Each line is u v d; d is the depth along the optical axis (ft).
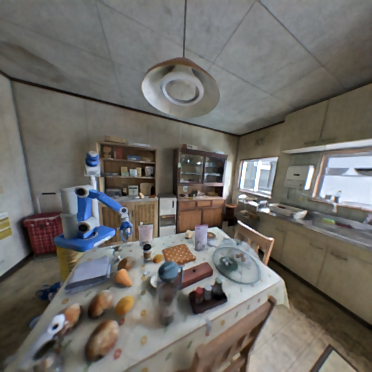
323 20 2.435
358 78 3.748
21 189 5.054
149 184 7.146
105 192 6.668
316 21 2.457
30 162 5.318
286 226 5.336
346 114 4.077
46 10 2.547
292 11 2.331
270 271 2.658
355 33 2.616
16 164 4.868
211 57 3.360
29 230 4.915
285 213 5.586
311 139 4.922
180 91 2.075
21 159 5.075
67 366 1.246
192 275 2.265
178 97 2.248
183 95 2.179
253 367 2.687
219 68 3.696
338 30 2.582
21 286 4.120
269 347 3.017
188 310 1.815
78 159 5.979
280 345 3.065
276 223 5.732
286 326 3.464
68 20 2.701
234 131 9.044
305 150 5.600
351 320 3.713
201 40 2.943
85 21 2.700
